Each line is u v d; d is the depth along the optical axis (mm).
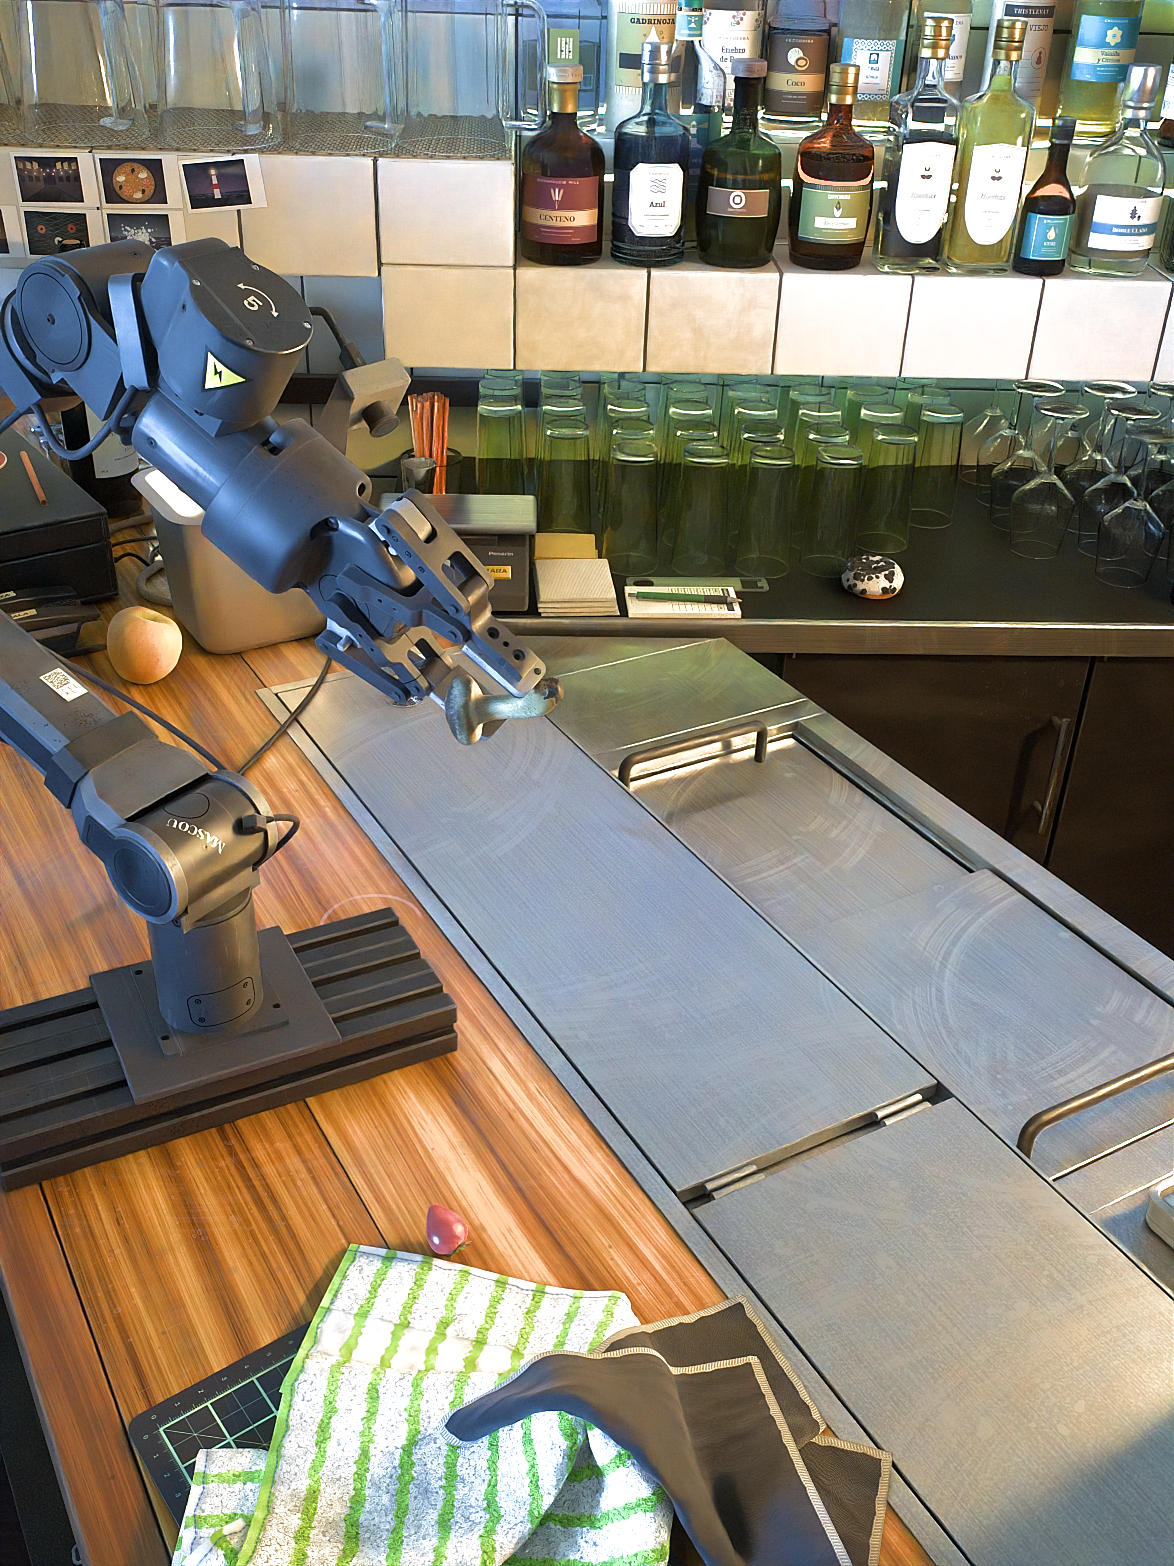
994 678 1895
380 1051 980
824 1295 844
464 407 2235
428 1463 731
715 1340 818
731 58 1783
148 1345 805
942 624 1831
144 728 920
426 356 1743
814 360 1764
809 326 1743
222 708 1387
